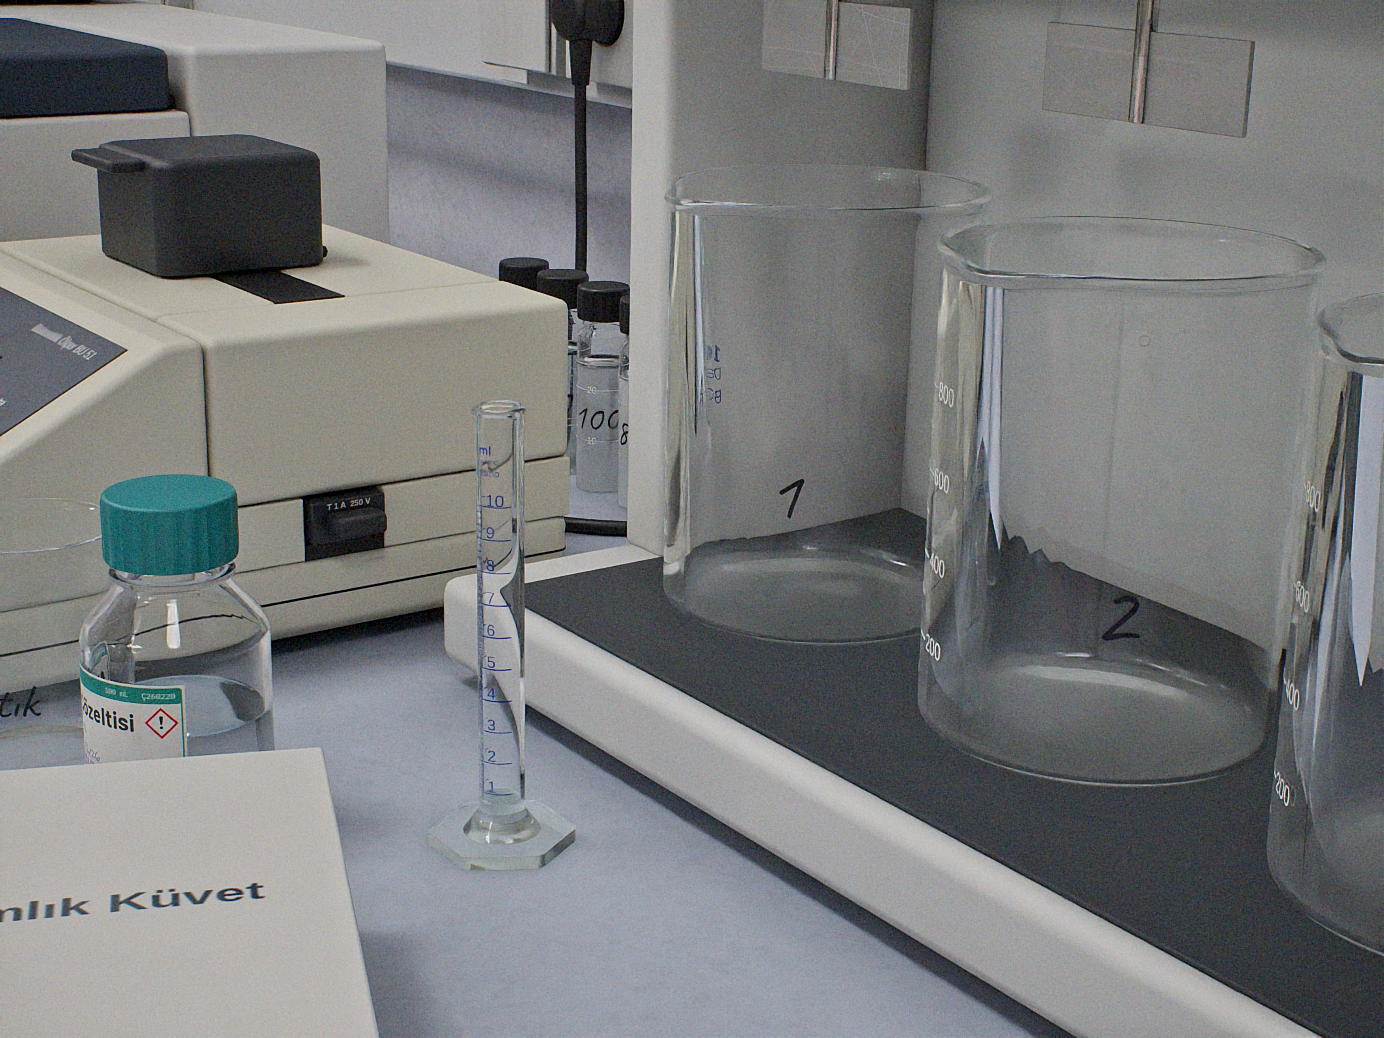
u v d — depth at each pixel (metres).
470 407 0.826
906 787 0.606
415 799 0.693
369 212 1.094
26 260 0.903
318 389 0.787
